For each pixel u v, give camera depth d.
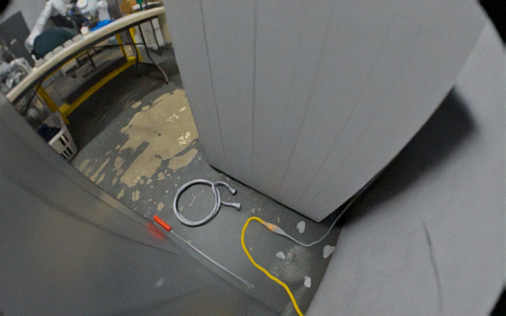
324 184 0.524
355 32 0.195
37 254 0.059
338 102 0.309
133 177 0.931
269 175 0.677
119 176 0.936
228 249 0.713
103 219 0.239
